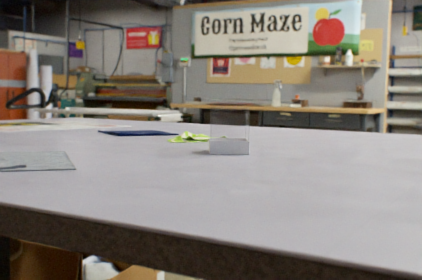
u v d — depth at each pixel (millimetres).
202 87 6969
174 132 1741
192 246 486
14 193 661
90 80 9280
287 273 440
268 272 449
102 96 9572
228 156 1096
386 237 485
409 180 822
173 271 498
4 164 873
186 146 1287
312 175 855
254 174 855
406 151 1263
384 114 5851
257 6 6508
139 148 1222
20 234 601
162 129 1875
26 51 15972
